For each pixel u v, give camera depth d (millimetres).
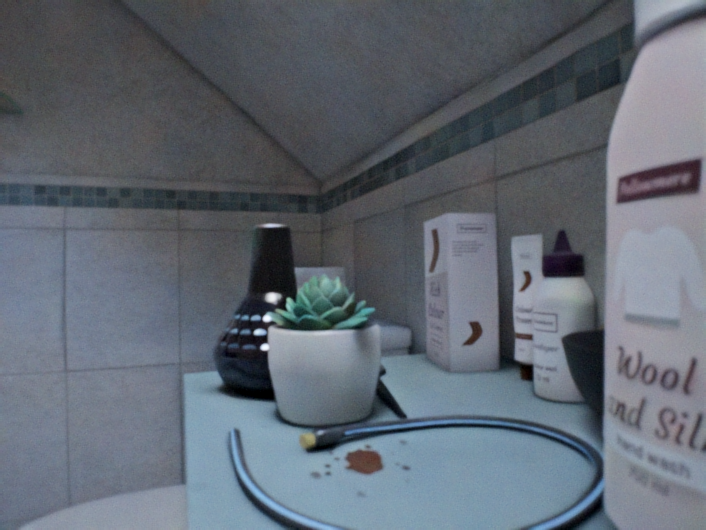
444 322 494
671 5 158
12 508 1019
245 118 1230
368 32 670
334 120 954
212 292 1184
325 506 208
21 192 1042
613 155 186
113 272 1105
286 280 419
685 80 152
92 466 1079
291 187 1260
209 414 349
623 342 176
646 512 162
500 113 566
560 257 370
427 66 652
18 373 1031
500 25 522
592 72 436
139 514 812
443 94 680
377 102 803
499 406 358
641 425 166
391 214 862
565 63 467
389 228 871
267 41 862
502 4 498
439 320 511
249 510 205
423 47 626
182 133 1174
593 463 240
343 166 1114
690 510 148
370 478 236
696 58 151
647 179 164
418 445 280
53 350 1057
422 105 732
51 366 1055
